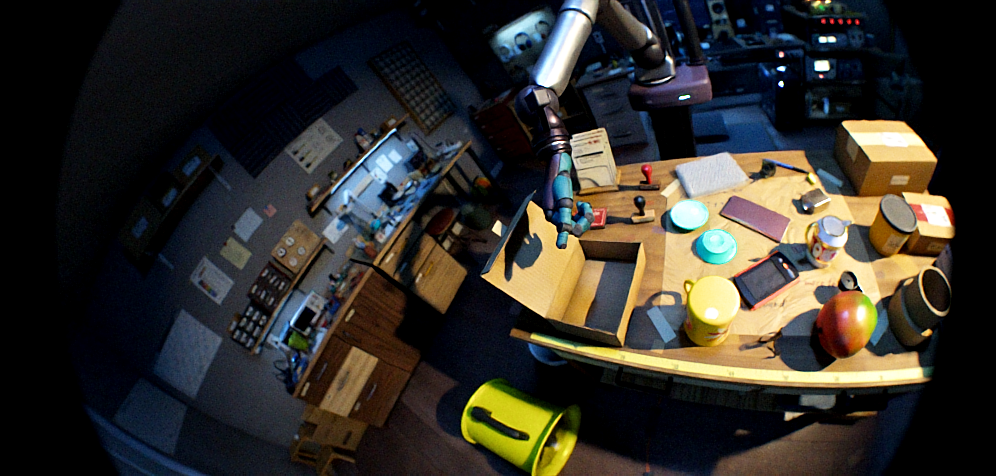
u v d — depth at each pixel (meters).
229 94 1.054
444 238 2.610
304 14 1.056
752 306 0.305
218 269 1.140
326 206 1.720
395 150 2.252
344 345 1.363
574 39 0.377
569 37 0.375
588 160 0.705
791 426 0.451
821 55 0.664
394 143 2.240
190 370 0.861
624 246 0.505
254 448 1.000
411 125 2.367
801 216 0.319
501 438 0.823
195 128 0.924
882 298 0.127
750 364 0.265
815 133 0.992
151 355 0.631
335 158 1.829
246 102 1.196
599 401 1.045
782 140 1.187
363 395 1.415
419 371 1.786
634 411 0.923
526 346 1.482
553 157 0.374
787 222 0.331
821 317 0.191
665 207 0.563
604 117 2.062
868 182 0.188
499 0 1.962
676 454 0.692
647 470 0.710
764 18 0.847
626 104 1.861
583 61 2.205
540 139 0.375
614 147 2.295
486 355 1.588
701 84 0.545
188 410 0.734
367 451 1.453
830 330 0.166
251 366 1.248
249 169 1.282
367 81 1.970
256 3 0.618
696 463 0.617
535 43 2.221
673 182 0.593
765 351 0.259
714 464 0.570
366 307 1.496
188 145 0.911
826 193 0.290
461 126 2.858
